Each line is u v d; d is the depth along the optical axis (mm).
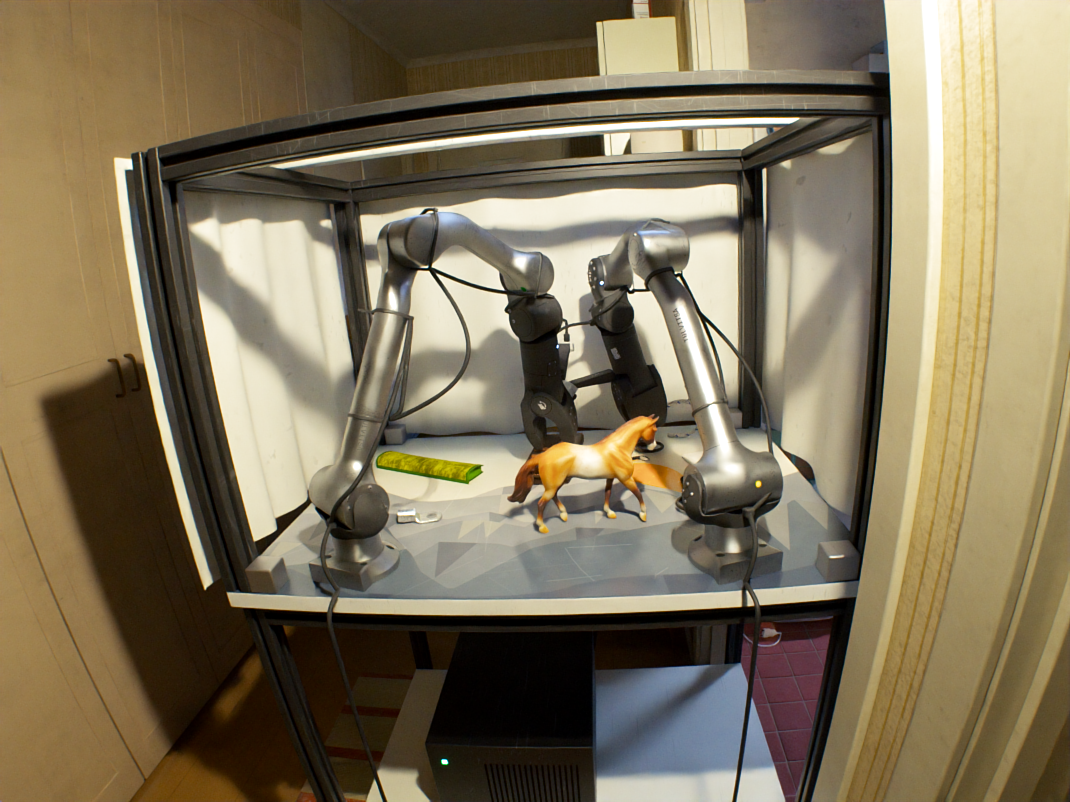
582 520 840
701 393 707
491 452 1143
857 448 743
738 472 654
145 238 570
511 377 1215
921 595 395
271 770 1306
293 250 966
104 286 1267
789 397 995
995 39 261
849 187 713
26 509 1010
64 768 991
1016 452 273
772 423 1149
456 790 932
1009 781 300
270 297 887
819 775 558
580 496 919
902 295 397
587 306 1172
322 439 1057
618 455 786
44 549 1046
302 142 533
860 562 621
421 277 1177
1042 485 259
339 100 2648
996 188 286
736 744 1086
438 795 1019
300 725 769
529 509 888
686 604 648
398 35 3119
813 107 492
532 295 874
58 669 1030
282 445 910
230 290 795
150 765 1246
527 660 1100
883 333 551
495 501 924
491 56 3586
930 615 380
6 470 975
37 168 1036
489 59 3596
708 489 643
